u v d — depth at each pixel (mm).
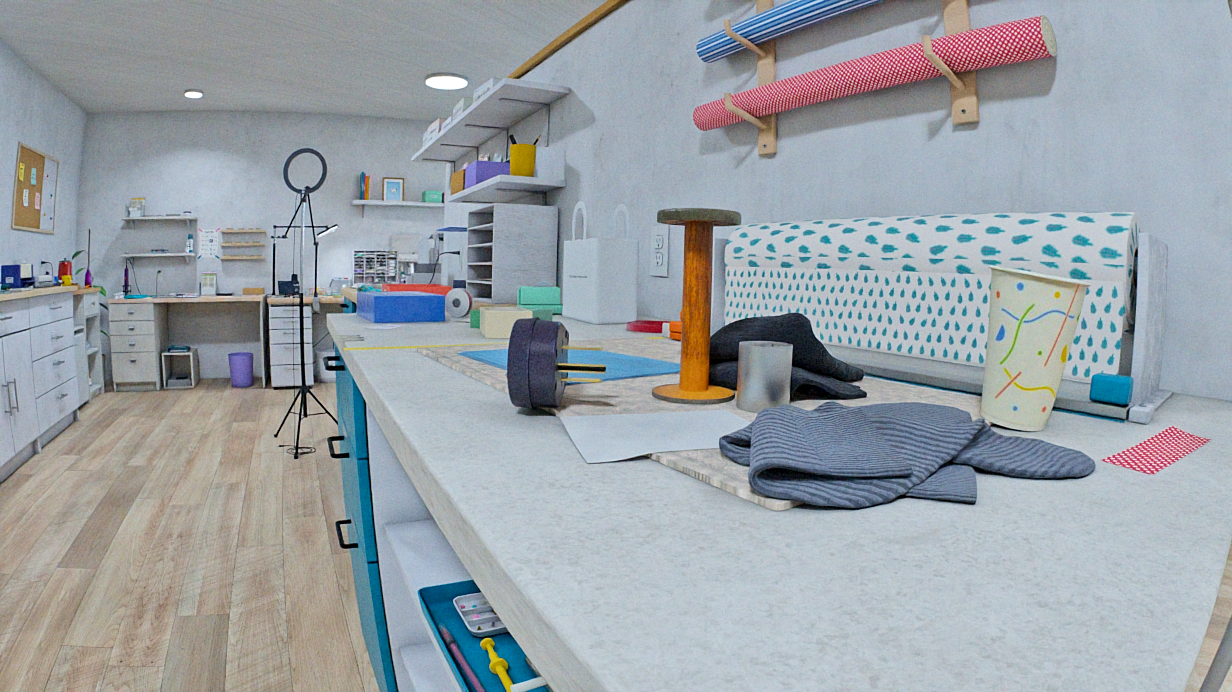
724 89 1155
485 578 223
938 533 221
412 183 5557
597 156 1621
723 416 416
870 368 621
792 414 335
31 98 2626
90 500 1881
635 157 1452
